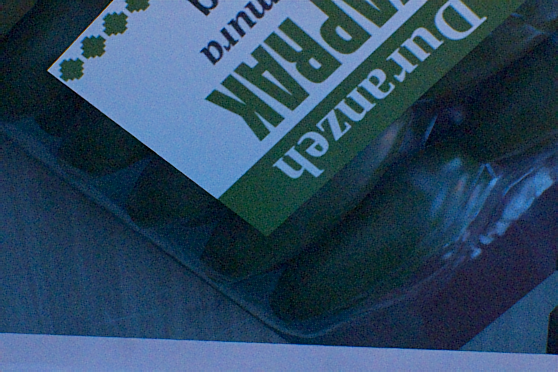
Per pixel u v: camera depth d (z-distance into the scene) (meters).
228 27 0.252
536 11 0.256
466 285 0.330
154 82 0.257
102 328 0.330
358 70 0.259
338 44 0.256
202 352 0.060
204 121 0.263
